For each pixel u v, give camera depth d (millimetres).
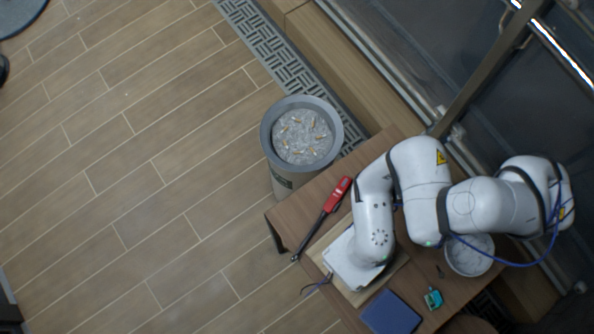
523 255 1600
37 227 1769
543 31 921
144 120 1943
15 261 1715
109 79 2011
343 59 1859
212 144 1911
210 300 1698
